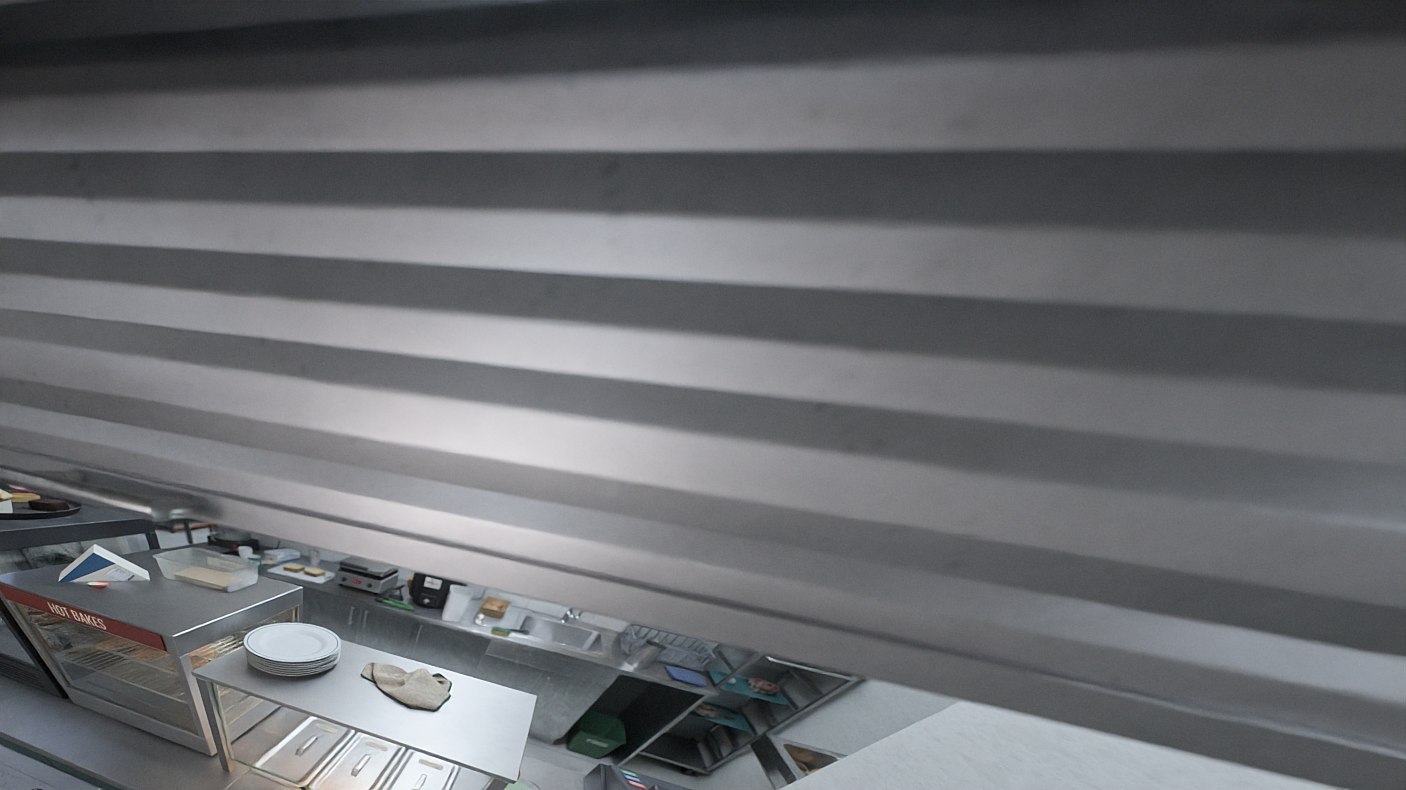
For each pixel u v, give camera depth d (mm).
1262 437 164
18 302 313
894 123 156
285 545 2776
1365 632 185
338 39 191
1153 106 138
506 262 212
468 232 209
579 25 167
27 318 316
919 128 155
